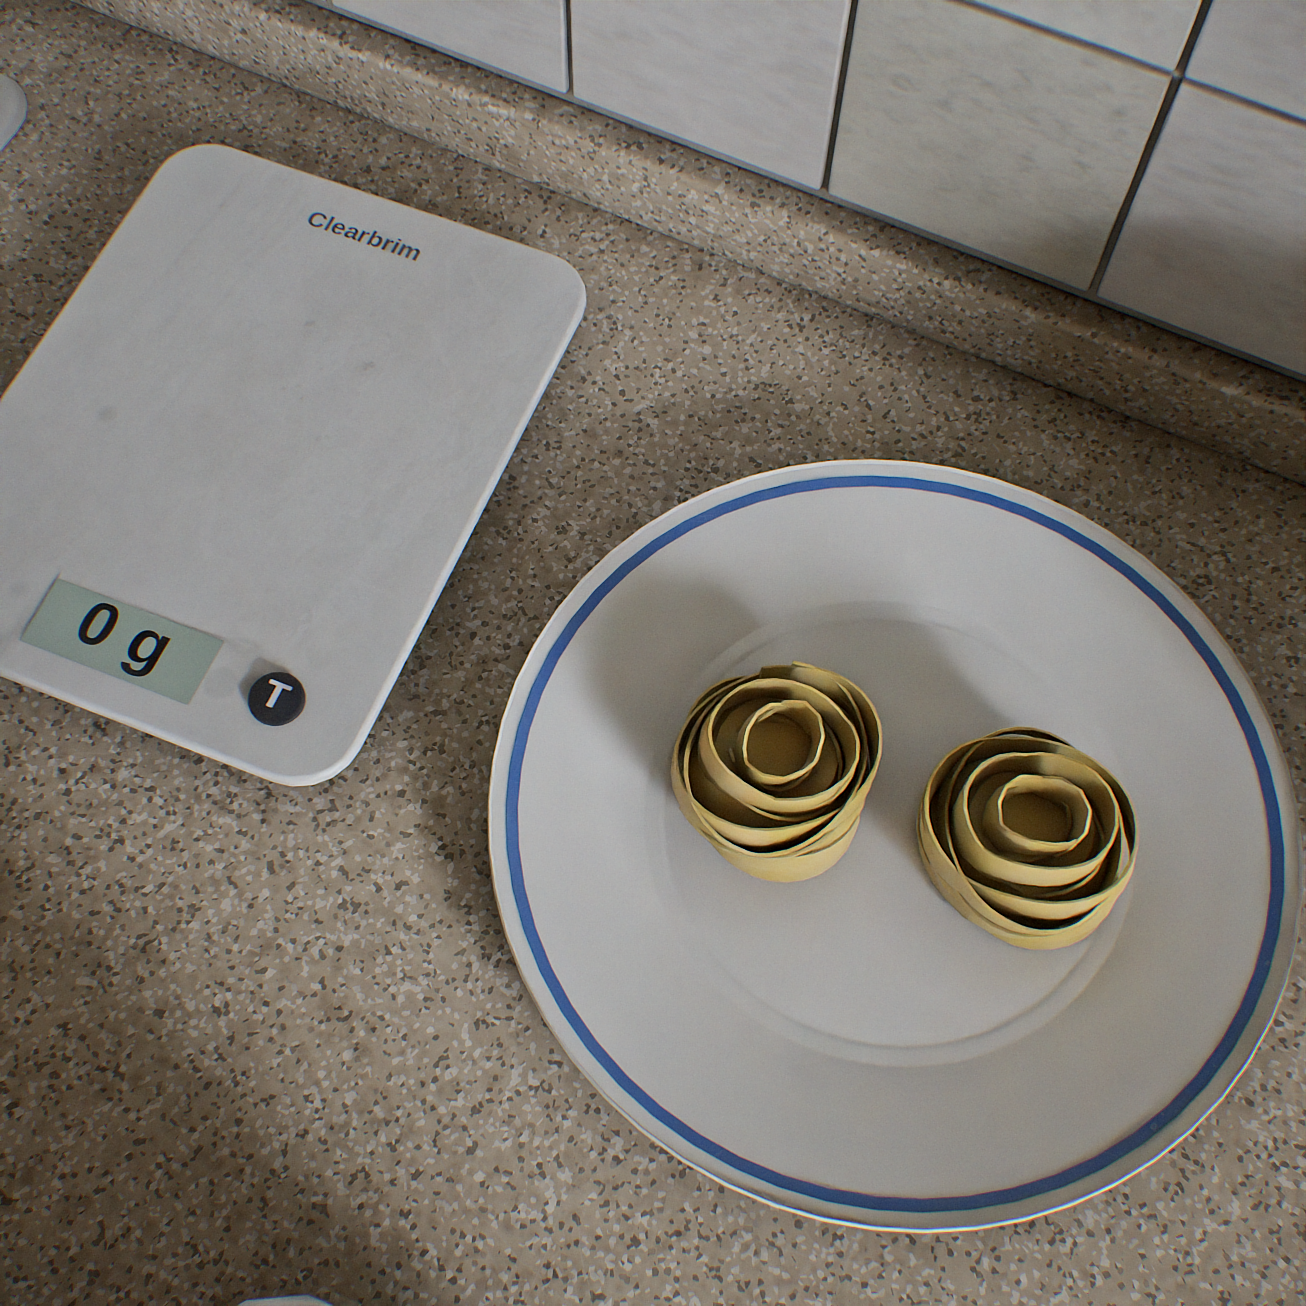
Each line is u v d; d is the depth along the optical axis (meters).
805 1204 0.467
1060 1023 0.501
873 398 0.608
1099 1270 0.479
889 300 0.610
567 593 0.570
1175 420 0.596
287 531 0.557
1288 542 0.586
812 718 0.504
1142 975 0.506
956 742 0.542
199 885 0.522
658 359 0.613
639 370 0.611
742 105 0.577
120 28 0.677
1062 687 0.551
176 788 0.536
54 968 0.509
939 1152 0.479
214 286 0.600
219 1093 0.494
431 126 0.644
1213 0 0.464
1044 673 0.553
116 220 0.635
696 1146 0.474
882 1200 0.469
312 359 0.587
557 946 0.500
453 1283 0.473
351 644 0.540
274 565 0.551
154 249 0.607
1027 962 0.511
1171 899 0.517
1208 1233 0.484
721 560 0.561
